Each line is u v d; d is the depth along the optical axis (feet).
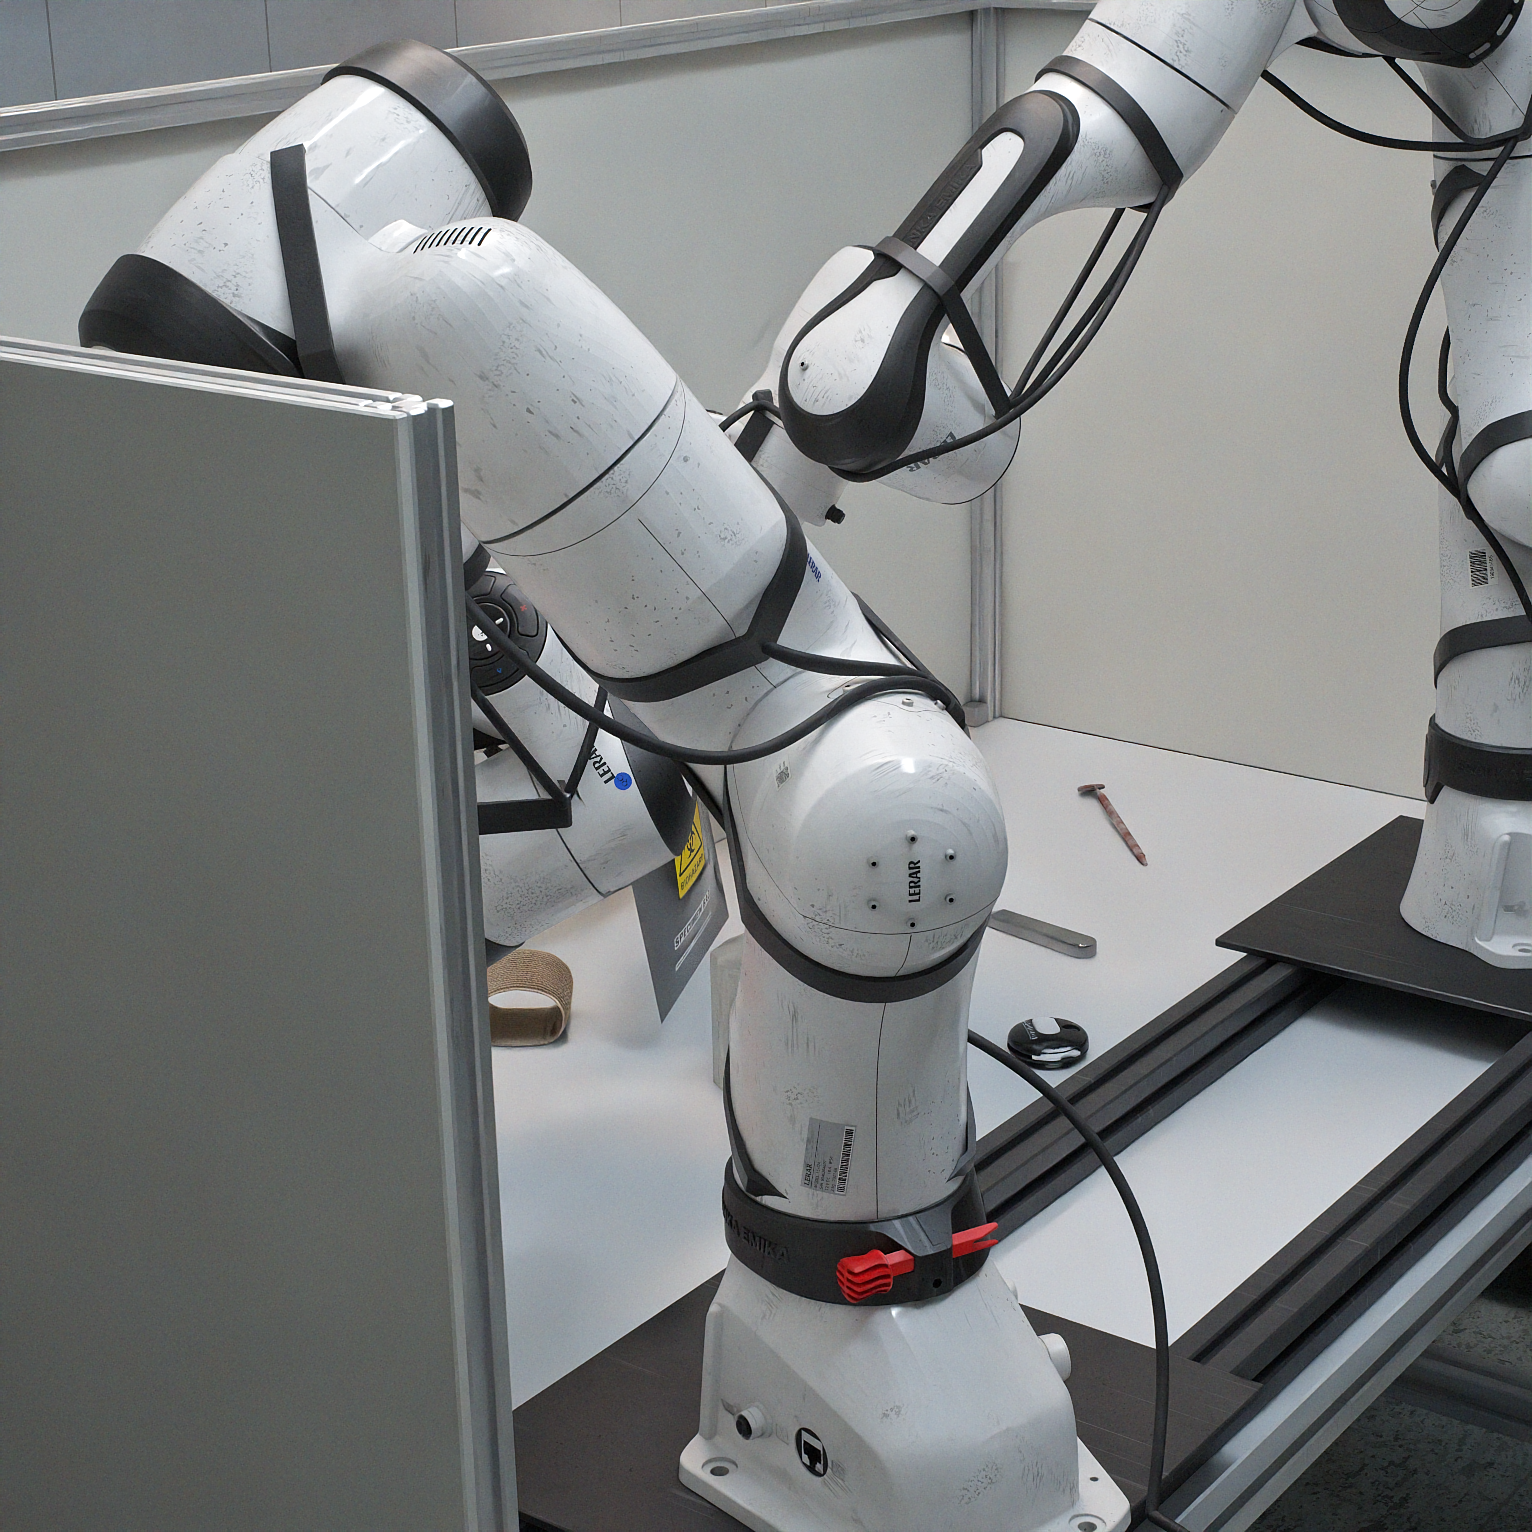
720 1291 4.453
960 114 7.864
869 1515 4.240
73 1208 3.385
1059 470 8.133
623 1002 6.591
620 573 3.911
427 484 2.763
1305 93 7.375
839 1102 4.223
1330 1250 5.206
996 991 6.602
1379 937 6.460
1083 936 6.806
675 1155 5.861
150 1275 3.330
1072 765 8.066
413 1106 2.969
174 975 3.147
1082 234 7.878
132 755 3.085
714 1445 4.510
